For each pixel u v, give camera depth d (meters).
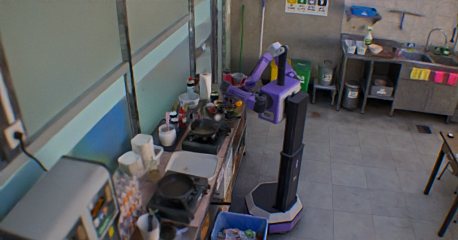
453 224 3.038
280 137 4.391
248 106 2.429
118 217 1.599
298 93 2.543
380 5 4.698
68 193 1.279
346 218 3.177
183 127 2.941
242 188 3.555
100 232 1.407
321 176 3.726
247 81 2.623
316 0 4.880
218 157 2.520
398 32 4.829
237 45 5.498
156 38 2.668
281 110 2.499
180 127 2.940
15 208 1.187
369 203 3.347
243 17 5.199
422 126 4.665
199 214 2.083
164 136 2.635
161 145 2.705
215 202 2.633
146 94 5.396
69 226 1.183
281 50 2.387
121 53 2.209
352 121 4.764
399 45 4.908
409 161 3.952
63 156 1.480
